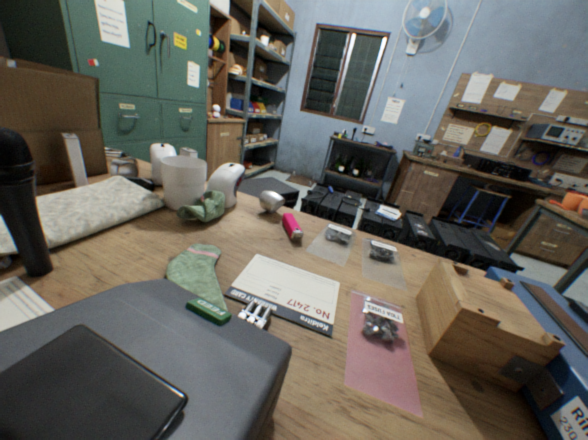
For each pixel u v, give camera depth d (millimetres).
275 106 3885
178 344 136
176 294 186
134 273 330
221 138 2492
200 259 370
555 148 2914
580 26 2509
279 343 170
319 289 370
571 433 214
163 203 499
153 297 168
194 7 1689
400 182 3004
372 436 213
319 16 3240
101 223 389
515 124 2956
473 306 268
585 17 2476
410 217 1903
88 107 523
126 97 1444
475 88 2958
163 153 602
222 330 159
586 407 210
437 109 3180
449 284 305
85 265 326
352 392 243
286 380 241
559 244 2677
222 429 102
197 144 2163
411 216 1930
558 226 2619
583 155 2852
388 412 233
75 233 355
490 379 284
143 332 137
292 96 3739
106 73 1304
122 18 1293
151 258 363
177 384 114
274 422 208
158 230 433
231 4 2649
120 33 1307
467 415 245
